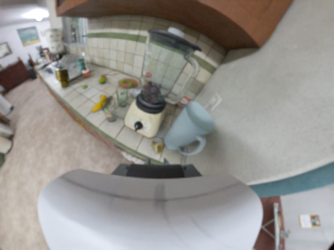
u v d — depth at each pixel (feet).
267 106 0.280
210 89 1.378
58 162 1.415
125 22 0.930
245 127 0.446
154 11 0.600
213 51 1.094
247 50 0.487
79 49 1.461
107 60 1.824
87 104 1.031
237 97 0.630
